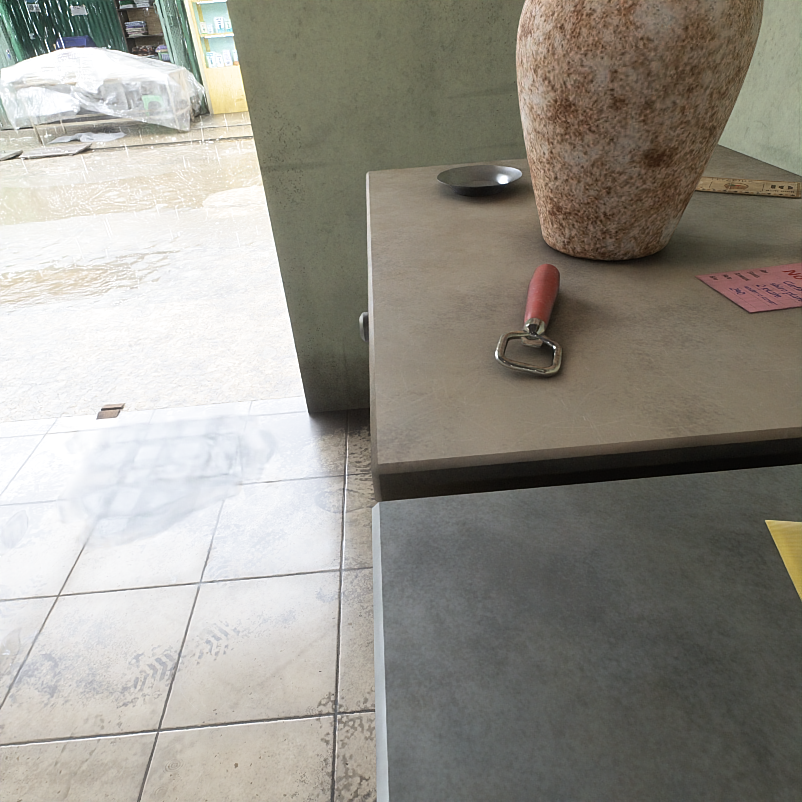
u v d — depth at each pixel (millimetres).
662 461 306
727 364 356
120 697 1119
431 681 202
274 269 2979
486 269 506
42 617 1284
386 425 328
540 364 371
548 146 459
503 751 182
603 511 263
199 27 7575
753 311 408
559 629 216
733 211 590
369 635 1194
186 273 3008
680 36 376
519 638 214
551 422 320
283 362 2153
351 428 1787
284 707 1082
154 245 3472
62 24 9563
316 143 1416
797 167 690
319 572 1336
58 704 1115
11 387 2133
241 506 1534
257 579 1332
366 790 958
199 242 3448
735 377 344
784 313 405
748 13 385
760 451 306
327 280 1619
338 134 1407
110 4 9454
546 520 261
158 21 9608
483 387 353
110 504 1573
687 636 210
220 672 1148
